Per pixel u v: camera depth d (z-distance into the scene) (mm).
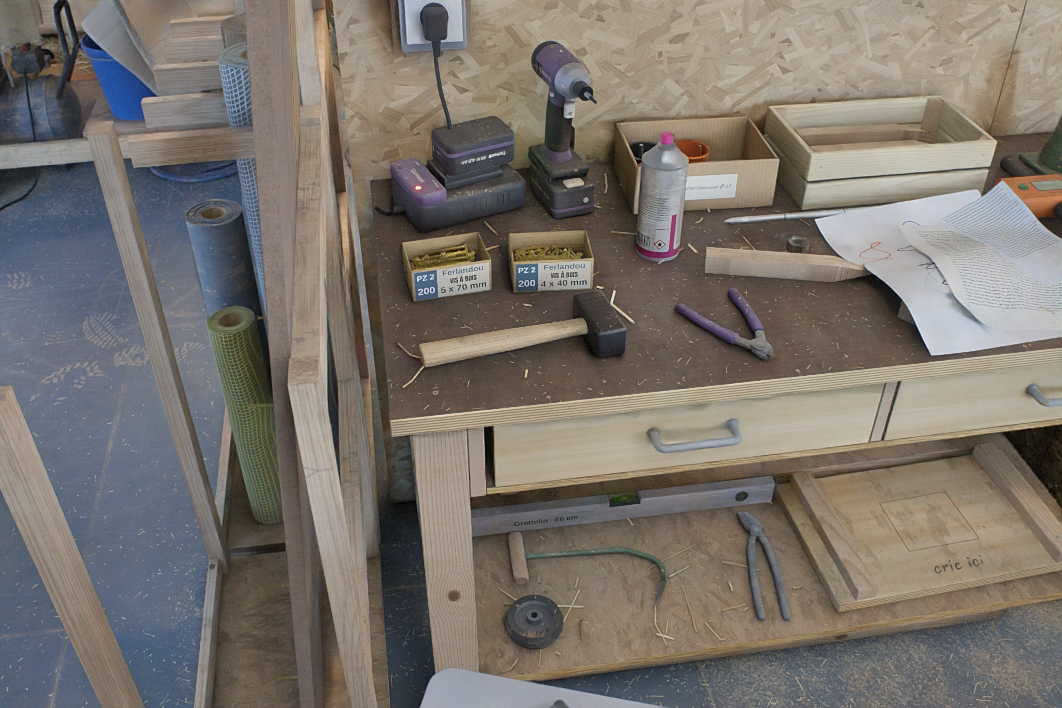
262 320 2010
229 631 1887
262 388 1921
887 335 1371
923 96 1768
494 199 1595
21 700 1814
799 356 1333
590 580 1796
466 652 1573
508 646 1684
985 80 1805
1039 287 1460
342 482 1553
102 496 2228
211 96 1646
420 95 1650
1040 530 1828
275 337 994
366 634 1329
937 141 1789
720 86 1729
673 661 1886
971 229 1588
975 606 1747
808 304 1429
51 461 2316
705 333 1373
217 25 1943
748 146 1733
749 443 1392
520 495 1925
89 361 2615
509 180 1606
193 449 1786
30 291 2873
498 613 1738
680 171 1430
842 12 1681
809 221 1614
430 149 1712
